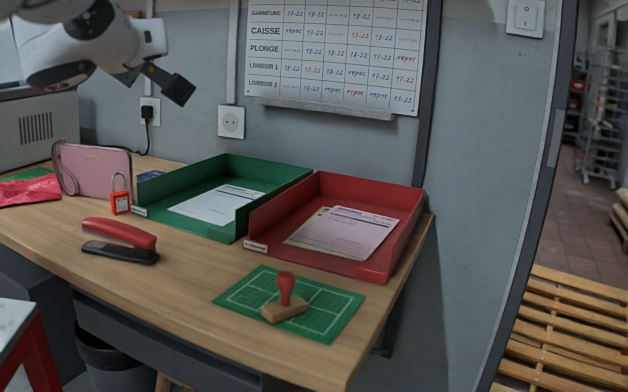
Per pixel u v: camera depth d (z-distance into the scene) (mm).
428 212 982
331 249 759
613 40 4161
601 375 1267
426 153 938
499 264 939
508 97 840
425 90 895
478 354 1017
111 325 632
